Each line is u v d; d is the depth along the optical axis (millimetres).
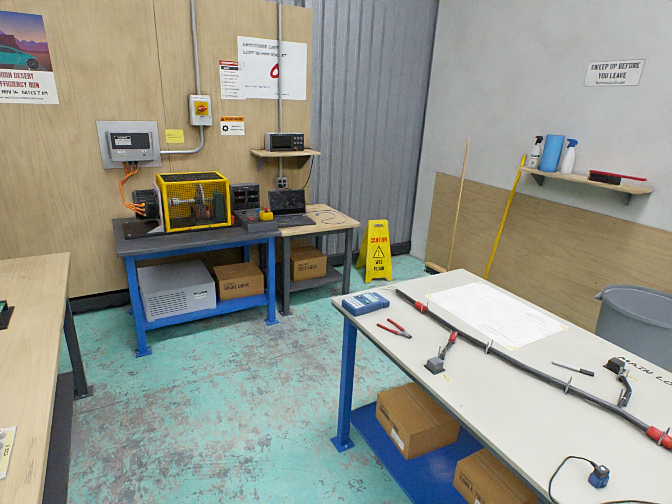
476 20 3591
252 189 3234
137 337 2774
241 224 3047
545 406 1276
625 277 2814
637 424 1192
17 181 2744
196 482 1930
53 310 1640
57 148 2792
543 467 1061
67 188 2899
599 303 2994
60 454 1857
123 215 3142
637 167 2663
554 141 2970
